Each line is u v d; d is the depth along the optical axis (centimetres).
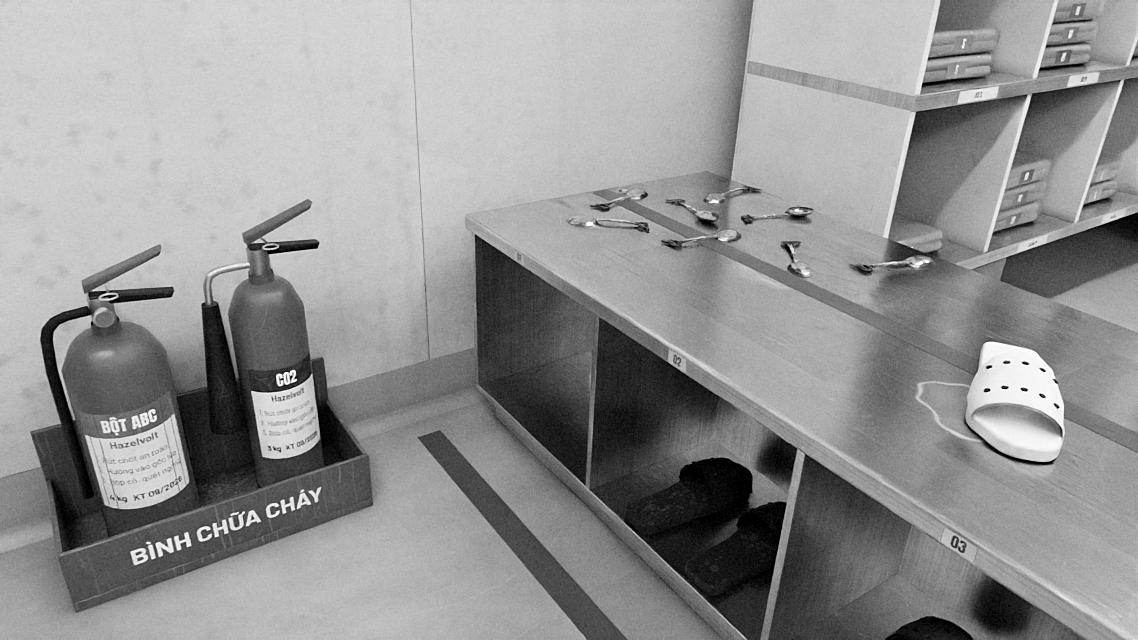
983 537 73.6
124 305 127.6
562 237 138.1
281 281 126.1
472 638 117.1
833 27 153.5
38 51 108.7
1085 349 107.6
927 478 81.2
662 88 171.8
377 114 138.7
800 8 158.8
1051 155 201.4
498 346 162.7
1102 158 219.4
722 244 137.6
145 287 128.3
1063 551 72.3
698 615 122.4
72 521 133.1
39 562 127.4
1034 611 102.7
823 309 115.9
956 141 179.3
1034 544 73.0
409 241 151.8
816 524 99.2
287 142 132.0
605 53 160.2
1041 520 76.0
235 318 123.4
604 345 123.3
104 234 122.0
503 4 143.9
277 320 123.6
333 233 142.6
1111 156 226.3
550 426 151.1
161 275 129.0
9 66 107.6
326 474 133.9
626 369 128.3
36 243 117.4
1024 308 118.6
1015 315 116.3
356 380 156.8
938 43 150.5
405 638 116.6
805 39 159.5
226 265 121.2
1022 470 83.0
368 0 130.4
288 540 133.7
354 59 132.8
